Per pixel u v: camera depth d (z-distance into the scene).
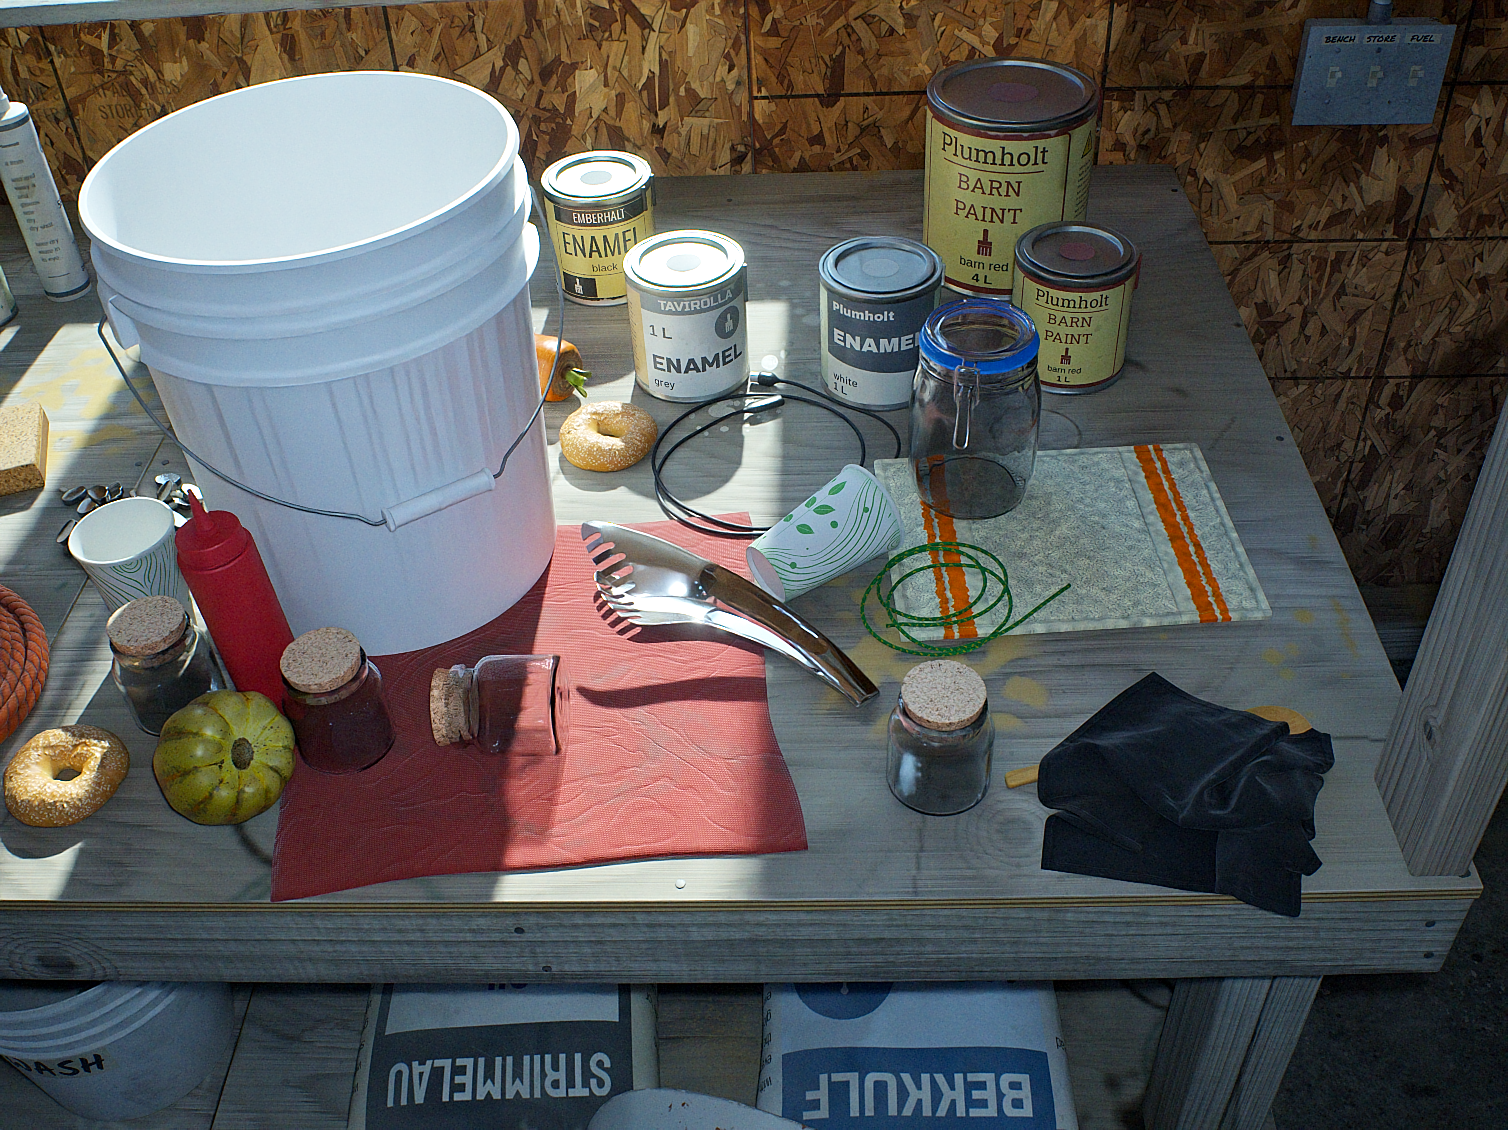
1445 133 1.689
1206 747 1.002
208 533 0.985
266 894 0.972
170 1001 1.338
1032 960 0.995
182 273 0.909
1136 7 1.604
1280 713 1.042
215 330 0.932
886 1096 1.324
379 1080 1.356
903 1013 1.370
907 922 0.969
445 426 1.027
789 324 1.481
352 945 1.002
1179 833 0.976
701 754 1.048
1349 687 1.070
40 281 1.626
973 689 0.963
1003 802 1.005
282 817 1.019
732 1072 1.448
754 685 1.096
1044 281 1.301
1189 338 1.431
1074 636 1.124
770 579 1.165
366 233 1.200
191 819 0.982
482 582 1.134
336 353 0.950
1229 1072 1.187
